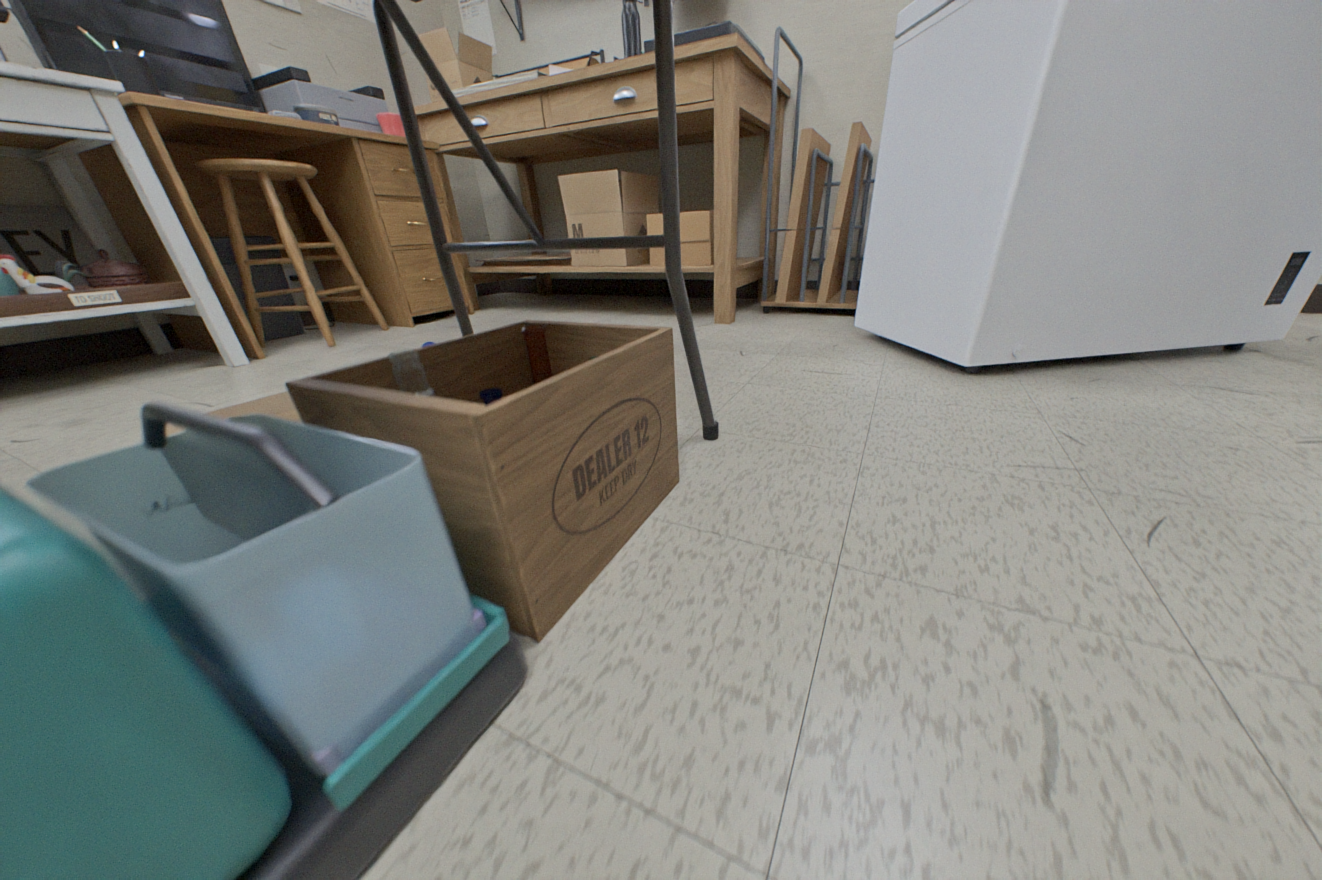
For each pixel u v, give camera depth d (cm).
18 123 105.7
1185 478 64.6
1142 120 87.0
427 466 37.2
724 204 162.5
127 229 156.5
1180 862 26.6
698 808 30.0
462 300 90.7
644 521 59.6
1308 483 62.2
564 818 29.8
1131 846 27.3
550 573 42.3
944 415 88.7
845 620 43.7
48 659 15.4
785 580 49.0
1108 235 96.7
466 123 58.9
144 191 123.8
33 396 125.1
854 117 192.1
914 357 127.2
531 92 174.8
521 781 31.9
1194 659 38.5
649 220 184.8
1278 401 88.7
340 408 39.0
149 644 18.1
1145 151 89.8
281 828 23.9
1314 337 130.4
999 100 90.1
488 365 61.2
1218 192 96.1
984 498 61.9
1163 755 31.8
